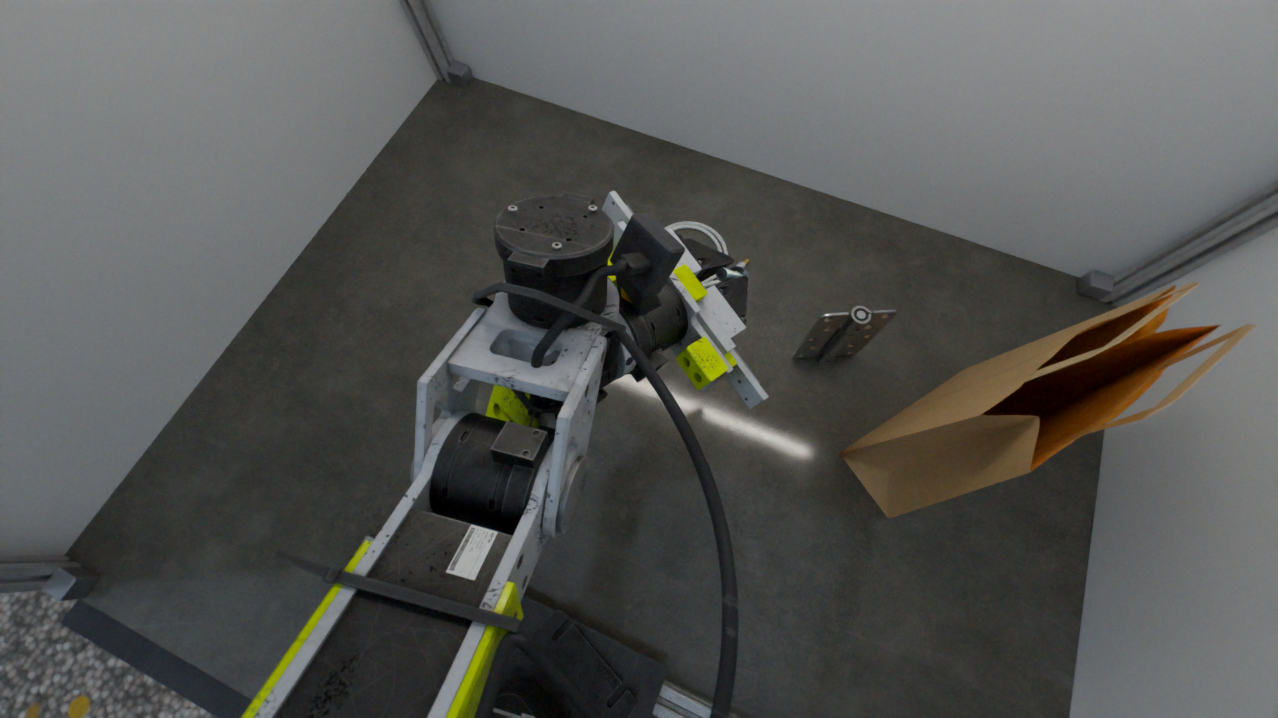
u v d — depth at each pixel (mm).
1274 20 419
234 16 571
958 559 604
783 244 761
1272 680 392
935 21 521
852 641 574
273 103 646
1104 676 526
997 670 563
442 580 214
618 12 660
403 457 653
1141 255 663
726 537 187
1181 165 547
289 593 598
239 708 560
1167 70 478
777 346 703
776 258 753
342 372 696
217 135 600
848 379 685
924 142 646
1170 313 627
